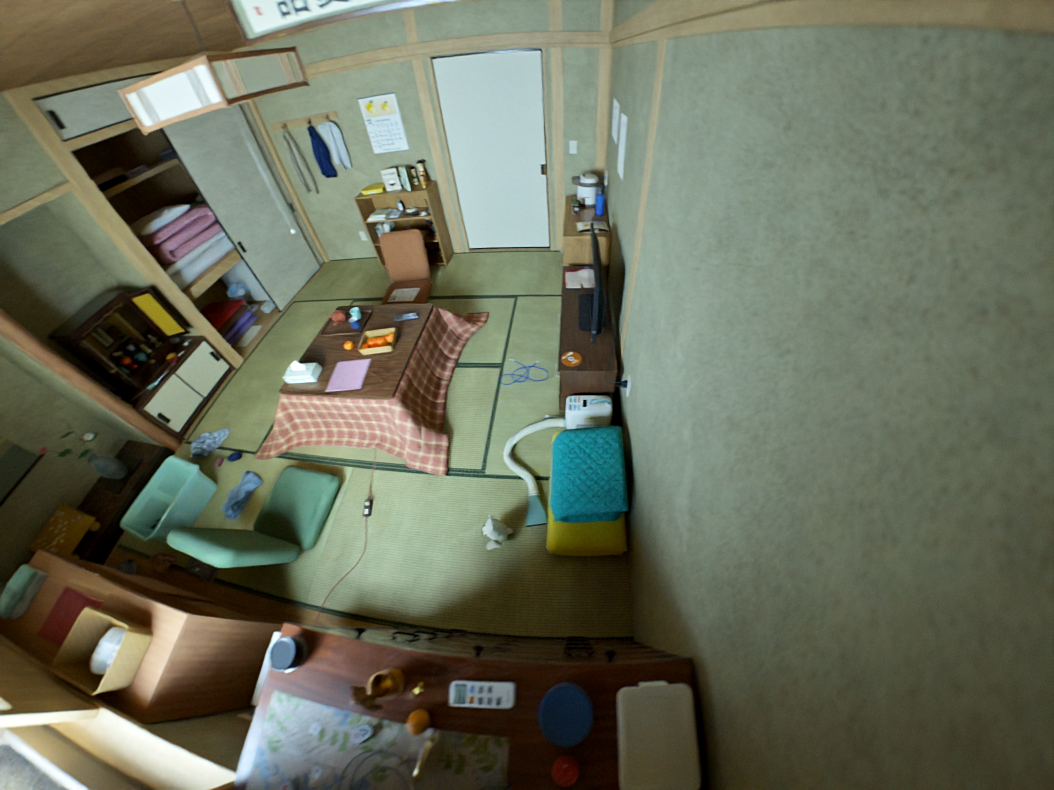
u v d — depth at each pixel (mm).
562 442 1611
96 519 1385
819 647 293
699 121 693
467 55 2324
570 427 2007
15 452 1096
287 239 3060
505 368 2508
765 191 457
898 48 202
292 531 1526
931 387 211
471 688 585
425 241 3308
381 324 2282
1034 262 133
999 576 140
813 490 351
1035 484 129
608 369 1875
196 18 1025
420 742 513
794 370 405
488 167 3065
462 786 461
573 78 2444
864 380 285
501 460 1990
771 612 397
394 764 477
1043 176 122
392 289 3092
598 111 2638
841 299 317
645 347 1364
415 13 2032
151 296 1707
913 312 228
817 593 315
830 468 326
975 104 153
